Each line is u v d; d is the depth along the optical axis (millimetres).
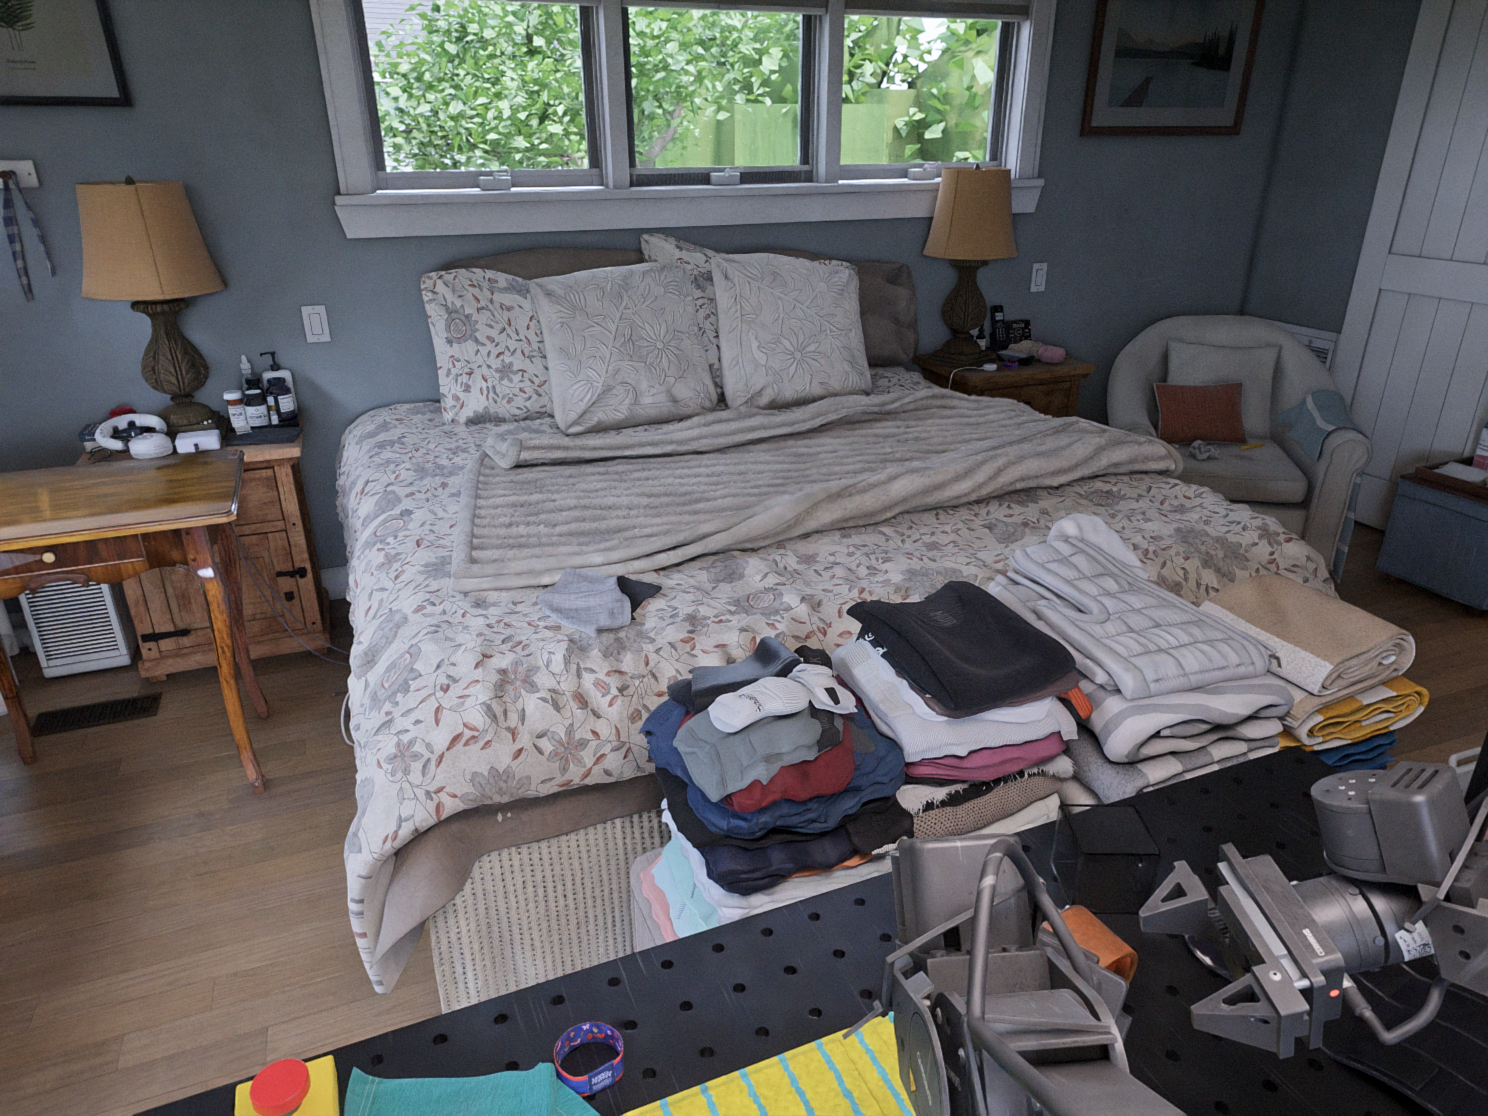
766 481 2437
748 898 1314
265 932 2073
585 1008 897
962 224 3543
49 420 3015
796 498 2128
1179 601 1621
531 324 3019
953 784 1429
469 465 2534
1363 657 1588
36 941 2057
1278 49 4147
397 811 1539
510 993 913
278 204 3026
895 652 1432
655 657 1726
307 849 2307
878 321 3672
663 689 1694
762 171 3635
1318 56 4083
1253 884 636
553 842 1740
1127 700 1444
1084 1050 373
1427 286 3751
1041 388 3814
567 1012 893
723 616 1840
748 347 3093
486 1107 795
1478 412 3659
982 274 4021
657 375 2964
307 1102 754
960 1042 398
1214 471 3500
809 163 3678
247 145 2942
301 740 2714
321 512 3406
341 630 3302
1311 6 4081
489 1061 848
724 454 2668
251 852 2299
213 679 3014
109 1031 1853
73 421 3039
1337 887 629
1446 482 3395
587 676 1667
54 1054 1809
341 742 2704
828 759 1299
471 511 2236
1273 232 4390
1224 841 1105
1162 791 1187
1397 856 598
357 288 3190
